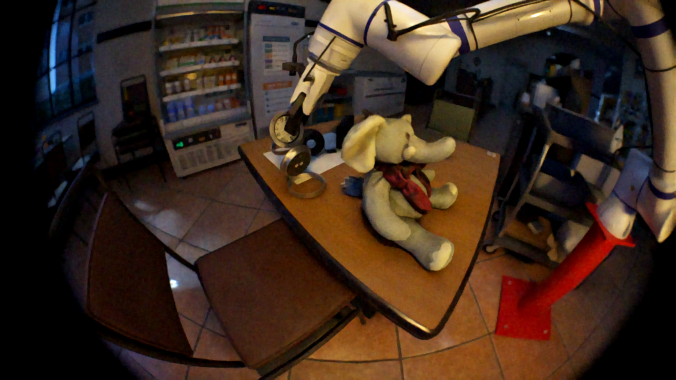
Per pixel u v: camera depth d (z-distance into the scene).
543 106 1.354
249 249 0.465
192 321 0.369
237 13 1.294
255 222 1.084
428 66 0.250
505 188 1.238
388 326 0.563
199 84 1.389
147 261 0.170
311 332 0.278
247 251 0.457
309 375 0.321
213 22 1.464
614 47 1.382
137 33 0.889
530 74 4.870
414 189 0.292
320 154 0.576
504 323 0.442
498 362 0.264
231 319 0.249
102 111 0.761
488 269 0.785
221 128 1.512
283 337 0.248
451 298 0.185
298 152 0.396
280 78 1.824
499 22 0.270
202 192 1.237
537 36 4.224
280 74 1.808
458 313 0.578
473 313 0.557
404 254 0.266
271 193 0.387
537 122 0.799
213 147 1.492
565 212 0.517
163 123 1.069
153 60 0.862
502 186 1.257
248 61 1.584
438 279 0.218
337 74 0.357
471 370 0.279
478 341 0.408
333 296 0.372
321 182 0.443
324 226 0.317
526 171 0.918
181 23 1.185
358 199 0.395
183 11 0.905
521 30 0.263
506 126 3.839
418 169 0.314
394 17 0.244
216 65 1.453
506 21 0.262
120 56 0.807
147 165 1.345
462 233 0.301
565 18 0.192
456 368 0.313
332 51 0.308
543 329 0.299
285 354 0.226
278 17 1.557
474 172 0.512
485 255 0.884
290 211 0.343
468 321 0.524
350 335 0.521
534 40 4.382
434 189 0.373
